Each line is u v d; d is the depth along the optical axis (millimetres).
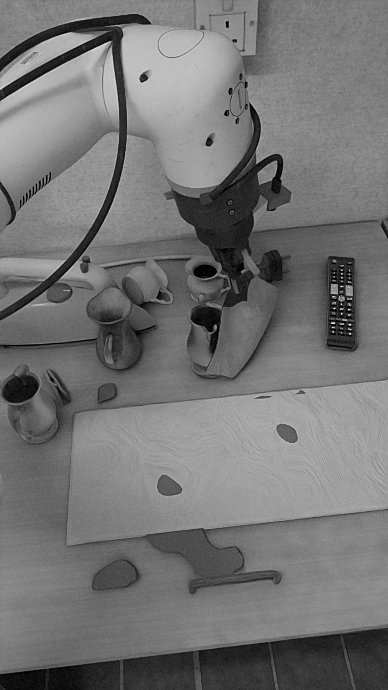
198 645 599
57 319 855
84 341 888
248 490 708
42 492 725
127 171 950
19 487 731
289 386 821
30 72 467
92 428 778
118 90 492
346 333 858
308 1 773
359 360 849
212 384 830
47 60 506
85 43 484
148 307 942
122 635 608
